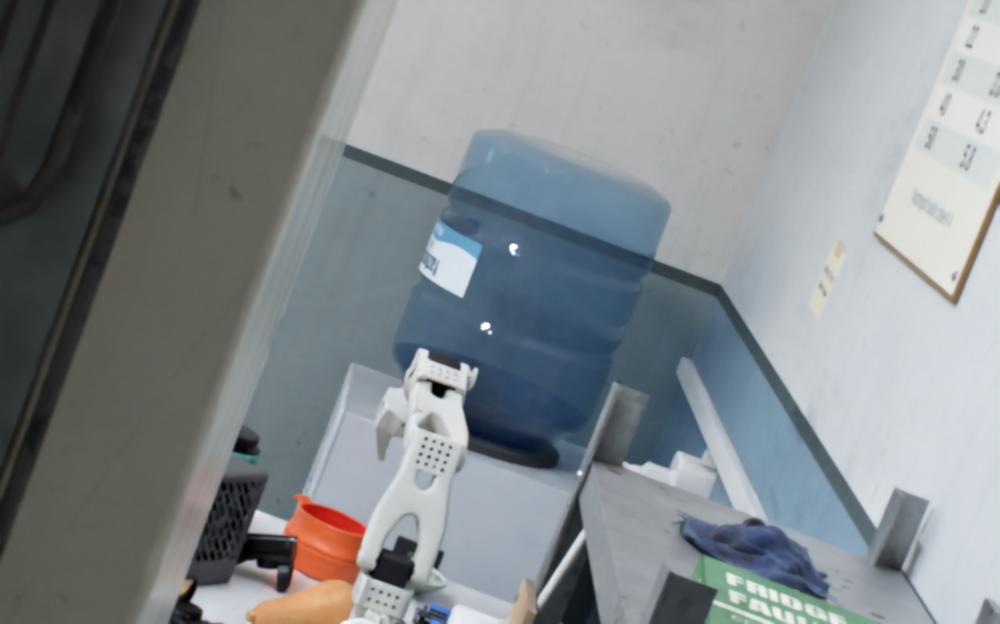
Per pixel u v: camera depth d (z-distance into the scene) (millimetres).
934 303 2249
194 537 1070
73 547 634
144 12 612
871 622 1701
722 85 3448
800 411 2650
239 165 618
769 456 2724
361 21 616
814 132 3197
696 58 3442
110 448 630
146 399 628
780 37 3438
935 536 1969
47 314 624
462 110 3452
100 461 630
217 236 621
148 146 595
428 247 3199
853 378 2459
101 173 618
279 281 816
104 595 636
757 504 2662
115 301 624
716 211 3476
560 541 2005
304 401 3517
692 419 3312
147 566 635
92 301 601
